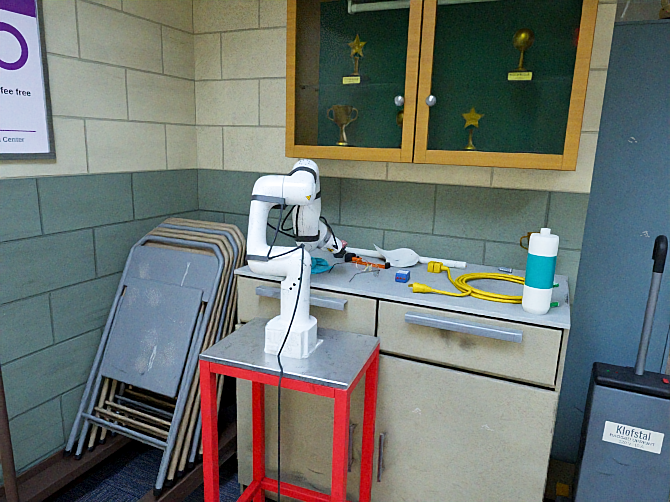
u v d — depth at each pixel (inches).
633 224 73.56
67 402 72.44
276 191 51.70
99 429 76.33
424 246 76.55
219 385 72.67
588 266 77.32
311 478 67.27
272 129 84.00
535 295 51.42
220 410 86.54
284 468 69.00
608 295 76.89
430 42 60.57
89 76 69.17
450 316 54.44
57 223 67.48
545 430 52.30
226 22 83.78
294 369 48.25
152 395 86.52
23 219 63.02
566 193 66.59
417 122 63.16
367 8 67.27
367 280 63.00
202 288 69.61
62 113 66.13
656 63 68.54
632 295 75.45
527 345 51.46
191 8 85.75
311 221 56.71
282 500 73.10
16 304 63.53
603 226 75.33
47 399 69.33
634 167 72.10
